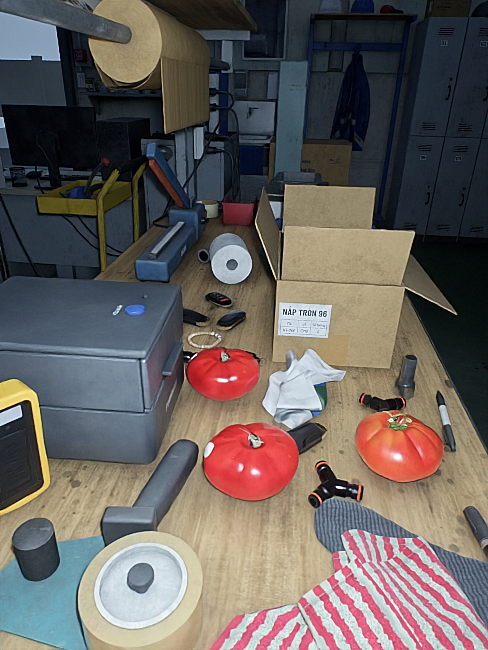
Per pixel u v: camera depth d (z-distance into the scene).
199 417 0.671
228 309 1.001
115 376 0.516
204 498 0.539
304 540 0.491
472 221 4.311
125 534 0.453
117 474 0.569
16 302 0.606
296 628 0.397
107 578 0.400
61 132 2.516
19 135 2.549
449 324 2.878
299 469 0.583
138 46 0.713
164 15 0.772
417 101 3.933
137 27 0.702
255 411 0.686
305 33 4.194
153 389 0.543
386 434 0.556
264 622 0.399
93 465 0.582
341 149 2.274
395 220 4.387
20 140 2.560
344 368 0.798
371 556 0.457
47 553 0.431
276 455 0.513
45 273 3.331
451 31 3.690
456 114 3.942
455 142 4.037
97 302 0.612
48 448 0.572
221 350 0.710
